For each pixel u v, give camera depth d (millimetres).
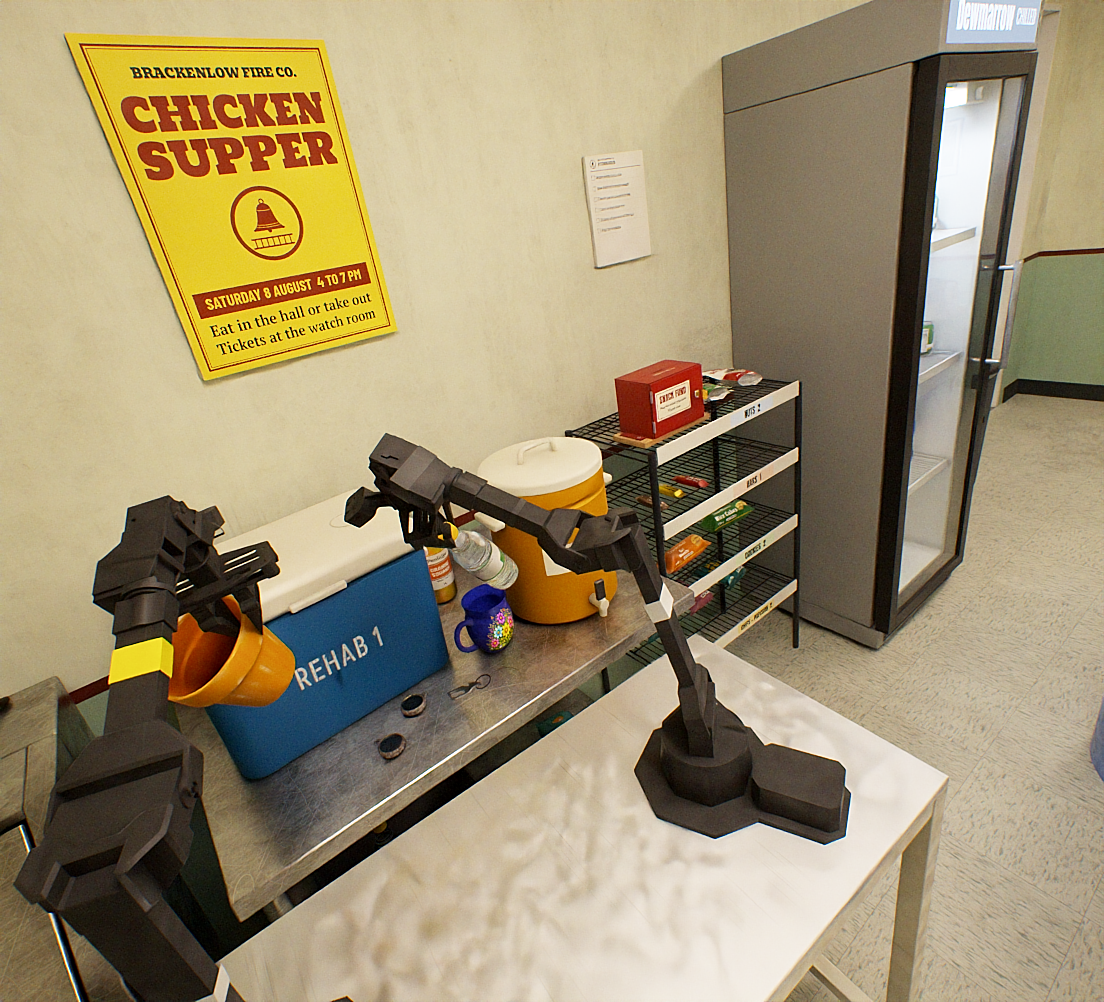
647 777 936
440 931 786
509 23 1430
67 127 1019
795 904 750
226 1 1106
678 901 774
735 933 731
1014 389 4170
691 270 1992
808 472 2143
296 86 1185
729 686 1091
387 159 1336
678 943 731
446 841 901
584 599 1320
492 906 804
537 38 1481
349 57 1245
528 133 1526
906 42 1484
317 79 1204
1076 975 1301
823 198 1764
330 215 1276
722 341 2172
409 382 1490
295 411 1344
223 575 733
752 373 1940
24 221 1013
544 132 1552
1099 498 2892
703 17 1776
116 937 450
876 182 1642
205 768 1119
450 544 966
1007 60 1650
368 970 758
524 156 1534
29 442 1082
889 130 1576
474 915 798
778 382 1932
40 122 999
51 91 998
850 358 1875
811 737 966
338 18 1217
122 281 1107
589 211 1681
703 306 2068
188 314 1165
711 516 2038
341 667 1115
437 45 1344
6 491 1079
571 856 850
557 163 1596
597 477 1270
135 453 1181
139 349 1146
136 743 505
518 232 1574
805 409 2062
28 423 1075
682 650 835
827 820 807
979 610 2333
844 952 1395
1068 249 3733
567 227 1662
